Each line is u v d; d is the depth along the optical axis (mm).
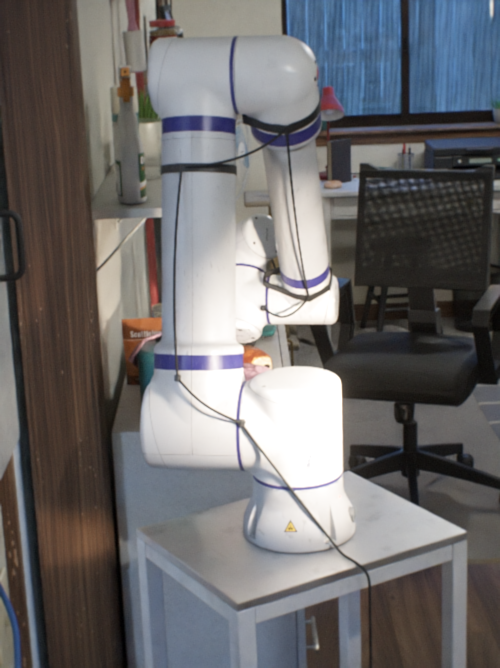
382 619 3679
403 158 6399
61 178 2491
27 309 2557
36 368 2589
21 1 2403
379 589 3854
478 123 6498
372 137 6441
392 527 2389
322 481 2297
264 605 2160
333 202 6064
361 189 4479
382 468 4420
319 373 2338
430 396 4083
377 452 4583
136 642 2796
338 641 3570
